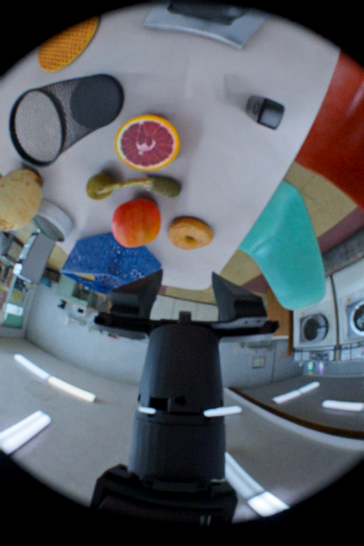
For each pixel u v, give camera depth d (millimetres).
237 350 4690
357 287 878
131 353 3931
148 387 65
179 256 405
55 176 181
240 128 116
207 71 61
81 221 308
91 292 3998
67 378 2257
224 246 332
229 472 484
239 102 88
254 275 2171
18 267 1272
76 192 223
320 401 1773
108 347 3816
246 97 81
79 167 173
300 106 67
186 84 77
